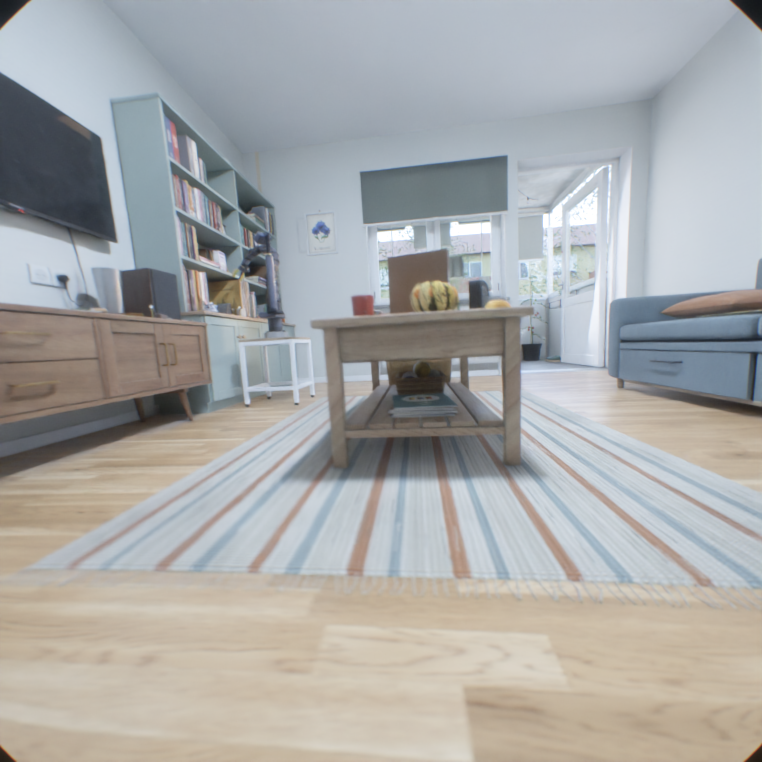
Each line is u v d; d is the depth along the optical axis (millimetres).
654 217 3109
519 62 2598
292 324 3611
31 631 486
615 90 2964
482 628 445
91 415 1807
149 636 463
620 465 949
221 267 2599
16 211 1457
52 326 1199
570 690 364
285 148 3500
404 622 461
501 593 504
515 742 320
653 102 3087
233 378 2441
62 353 1228
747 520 654
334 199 3511
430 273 1284
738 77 2286
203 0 2028
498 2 2136
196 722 353
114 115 2014
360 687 377
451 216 3365
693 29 2398
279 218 3598
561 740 320
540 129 3223
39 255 1595
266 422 1814
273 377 3127
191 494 910
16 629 491
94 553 658
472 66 2606
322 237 3569
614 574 524
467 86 2802
